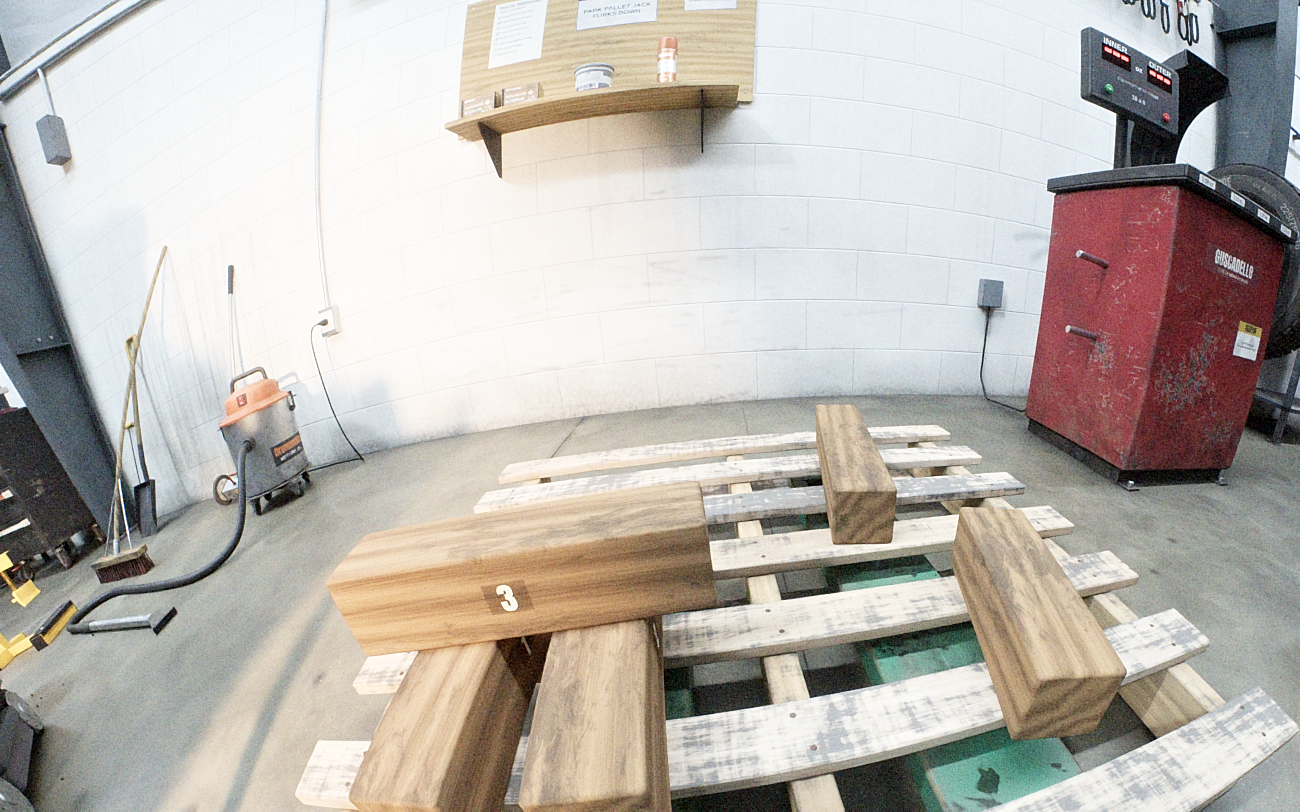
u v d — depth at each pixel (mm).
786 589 804
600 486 844
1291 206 870
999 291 1819
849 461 723
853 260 1679
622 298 1548
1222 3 1004
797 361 1849
